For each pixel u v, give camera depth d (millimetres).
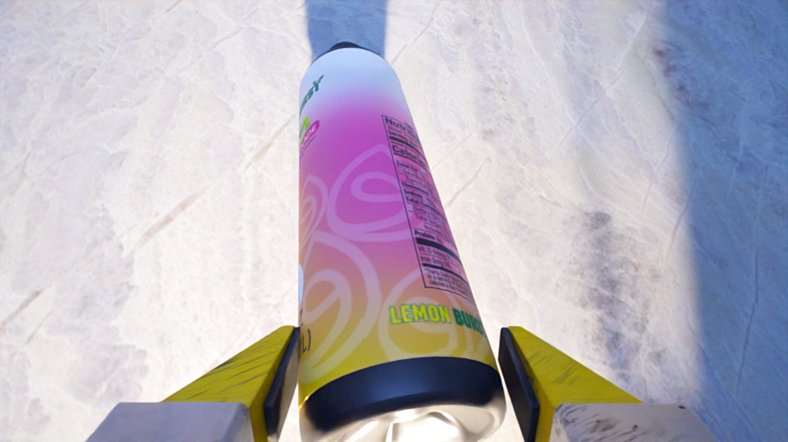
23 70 236
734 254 231
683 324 213
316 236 122
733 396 201
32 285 191
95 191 212
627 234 230
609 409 73
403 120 164
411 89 256
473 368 92
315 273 114
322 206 128
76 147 220
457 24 282
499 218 227
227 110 238
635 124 262
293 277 204
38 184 211
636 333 209
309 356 100
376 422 108
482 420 106
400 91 190
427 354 89
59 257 197
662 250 228
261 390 85
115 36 252
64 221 204
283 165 227
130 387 179
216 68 249
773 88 286
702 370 204
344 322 97
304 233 130
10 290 189
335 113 158
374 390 85
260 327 193
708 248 231
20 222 202
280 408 92
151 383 180
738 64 292
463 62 269
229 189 219
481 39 278
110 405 175
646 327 210
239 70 250
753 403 200
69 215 206
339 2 280
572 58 279
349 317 98
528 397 88
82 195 210
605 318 210
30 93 231
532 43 281
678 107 271
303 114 179
